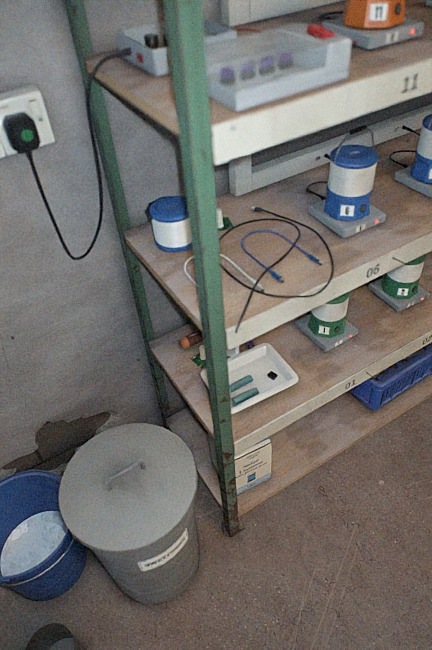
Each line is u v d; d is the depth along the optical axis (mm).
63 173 953
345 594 1270
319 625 1223
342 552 1344
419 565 1309
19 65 811
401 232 1018
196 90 564
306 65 690
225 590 1293
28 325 1110
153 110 666
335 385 1187
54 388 1263
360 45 781
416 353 1669
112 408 1425
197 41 532
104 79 783
